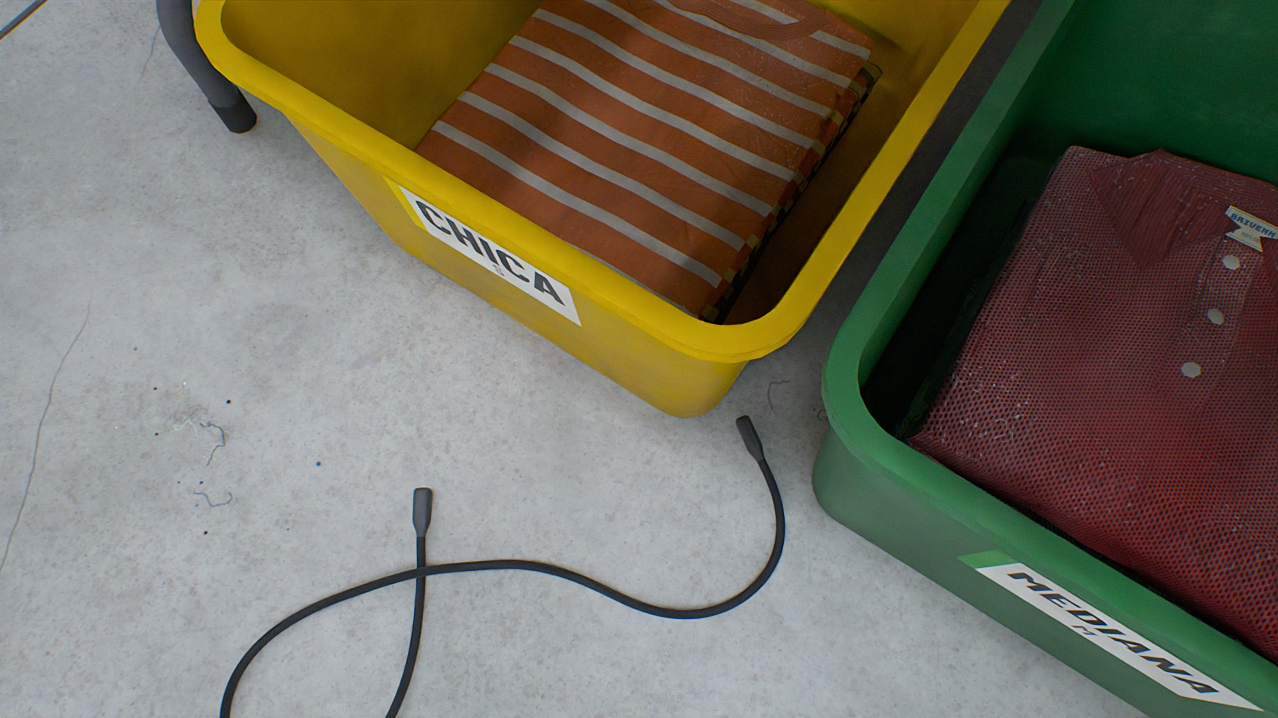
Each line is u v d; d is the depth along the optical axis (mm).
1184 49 585
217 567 611
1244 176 577
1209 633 354
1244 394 517
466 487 631
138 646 592
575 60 653
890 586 604
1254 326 537
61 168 735
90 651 591
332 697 579
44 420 652
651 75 649
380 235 708
